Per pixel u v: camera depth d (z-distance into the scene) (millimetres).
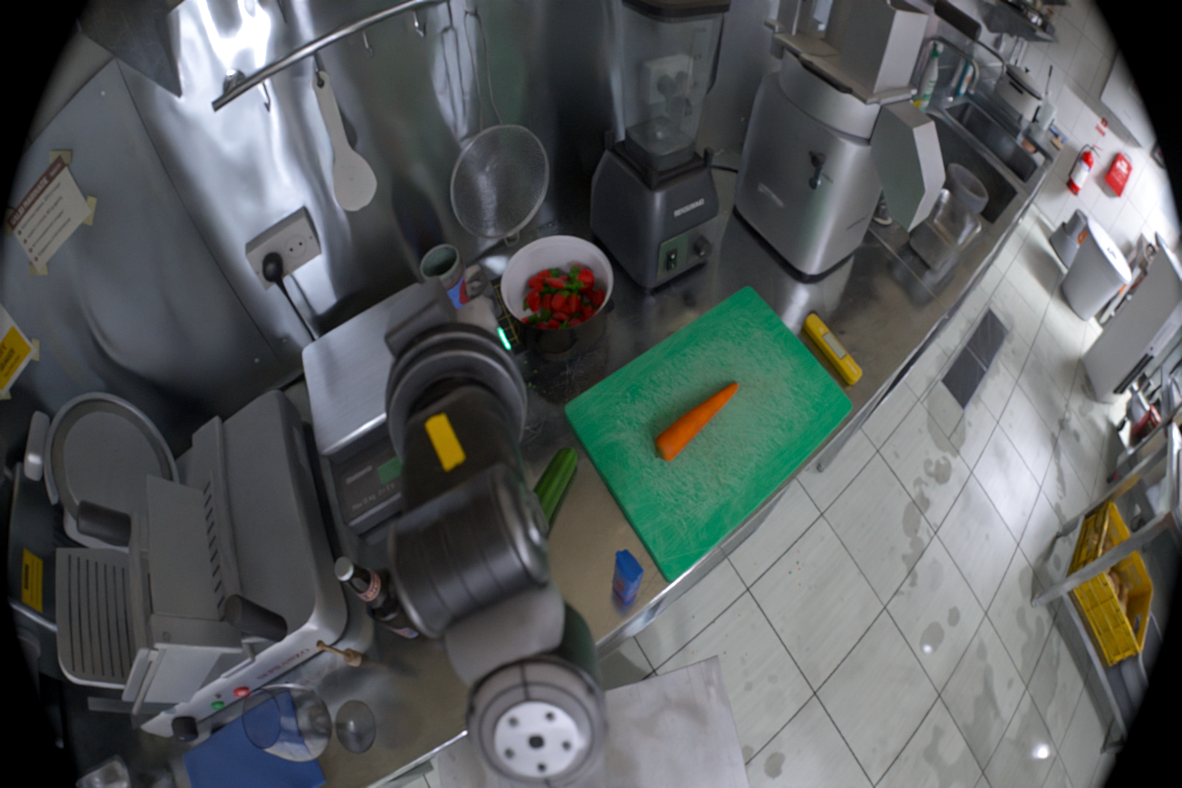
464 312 232
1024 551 1403
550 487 671
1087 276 1922
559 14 678
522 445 744
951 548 1454
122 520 301
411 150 703
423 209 795
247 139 507
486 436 171
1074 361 1915
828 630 1359
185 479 607
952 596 1362
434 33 588
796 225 857
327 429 643
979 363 1893
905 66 605
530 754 126
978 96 1657
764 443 724
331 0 459
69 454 378
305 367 700
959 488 1573
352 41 520
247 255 590
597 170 859
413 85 628
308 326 788
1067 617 1217
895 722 1176
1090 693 1009
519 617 136
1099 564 920
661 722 611
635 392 772
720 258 947
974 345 1958
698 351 811
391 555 133
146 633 273
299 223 622
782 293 901
